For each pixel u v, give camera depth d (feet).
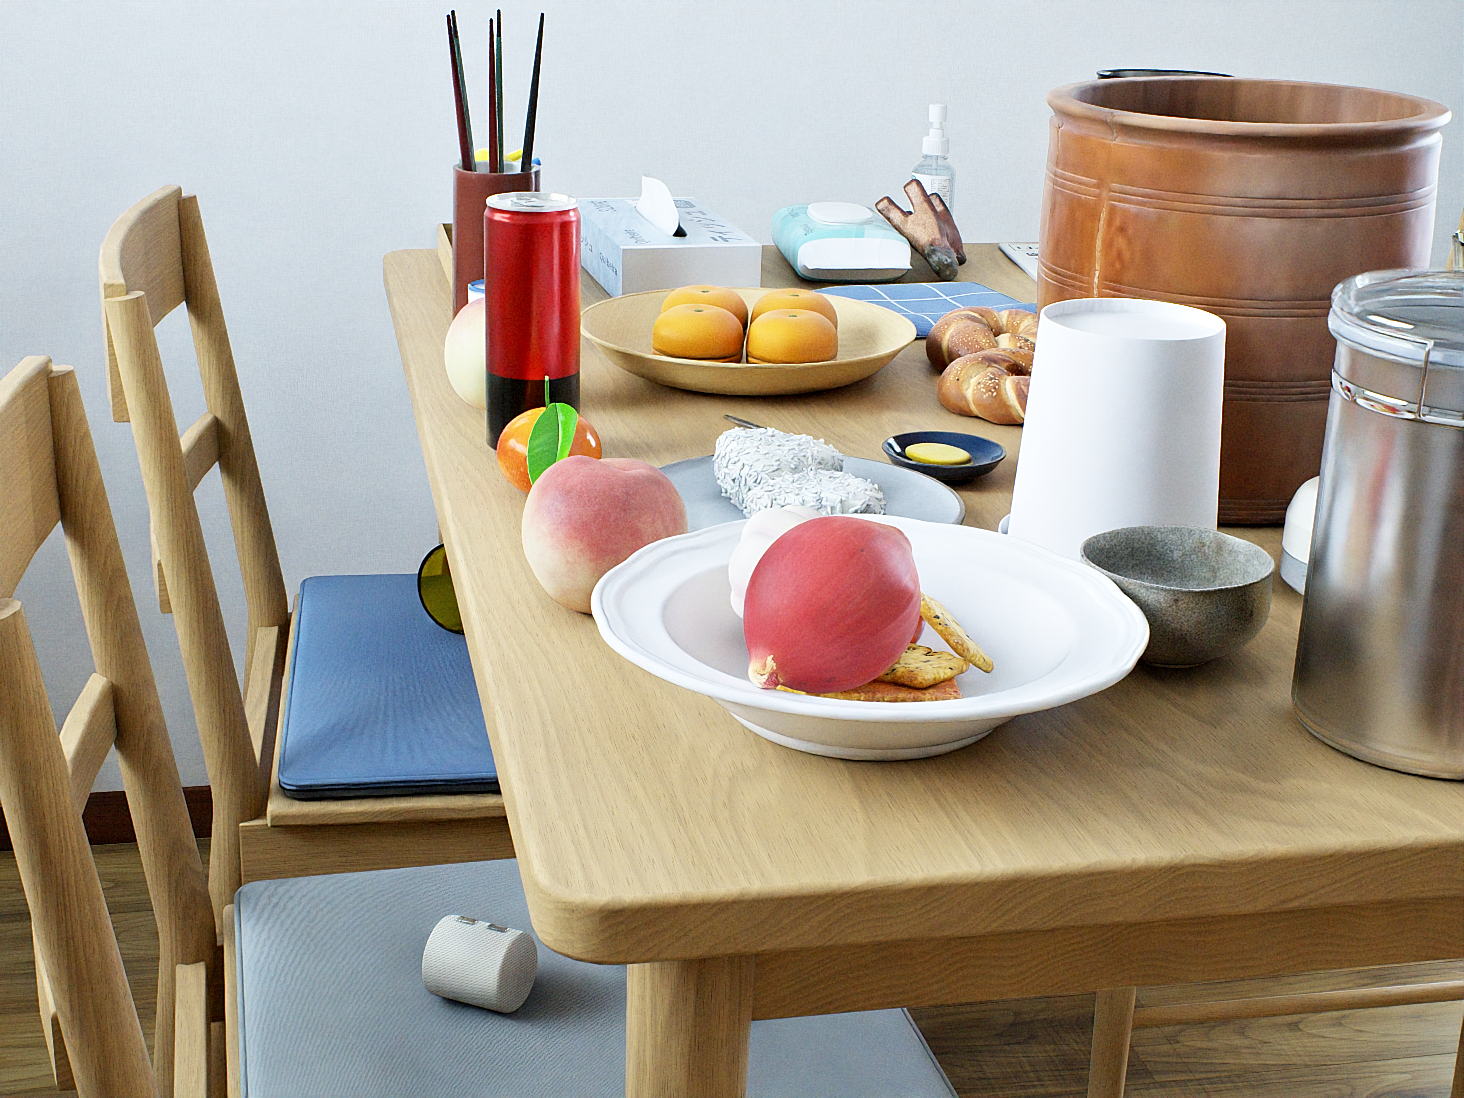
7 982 6.419
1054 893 2.521
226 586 7.094
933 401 4.565
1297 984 6.639
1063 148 3.775
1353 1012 6.489
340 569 7.158
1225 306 3.598
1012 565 3.140
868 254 5.669
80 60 6.429
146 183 6.593
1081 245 3.749
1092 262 3.732
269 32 6.517
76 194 6.560
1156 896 2.554
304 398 6.931
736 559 2.983
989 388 4.379
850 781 2.722
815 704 2.561
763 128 6.947
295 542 7.092
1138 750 2.842
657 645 2.794
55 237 6.591
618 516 3.142
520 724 2.862
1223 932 2.837
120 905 6.891
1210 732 2.907
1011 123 7.120
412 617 5.531
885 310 4.920
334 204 6.738
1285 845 2.585
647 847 2.529
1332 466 2.793
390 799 4.701
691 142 6.912
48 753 2.637
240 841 4.681
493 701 2.945
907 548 2.759
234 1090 3.611
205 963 4.099
